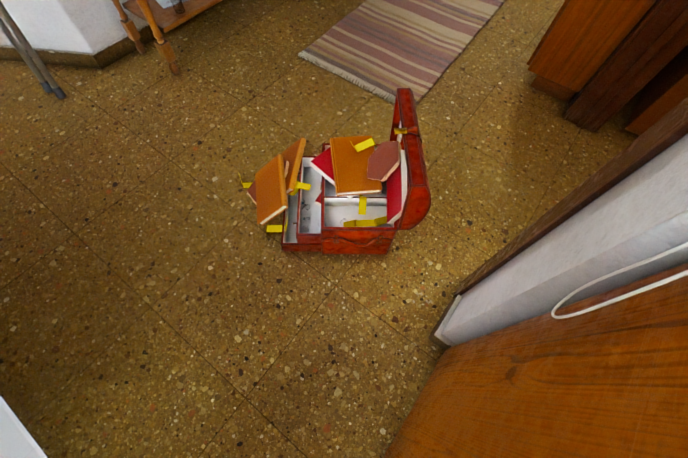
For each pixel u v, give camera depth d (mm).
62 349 905
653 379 245
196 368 891
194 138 1280
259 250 1062
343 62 1514
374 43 1589
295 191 1071
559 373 355
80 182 1168
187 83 1427
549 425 317
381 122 1347
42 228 1079
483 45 1613
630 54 1103
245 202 1147
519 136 1330
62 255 1036
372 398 868
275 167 1064
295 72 1480
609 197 444
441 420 578
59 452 795
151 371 885
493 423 413
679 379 227
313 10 1717
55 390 858
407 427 737
